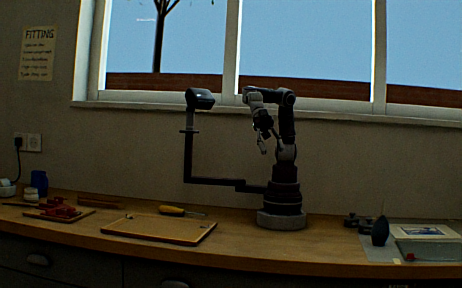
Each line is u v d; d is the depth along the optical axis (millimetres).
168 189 1799
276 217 1414
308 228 1455
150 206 1674
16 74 1908
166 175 1798
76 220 1353
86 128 1852
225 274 1173
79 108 1854
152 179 1809
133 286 1222
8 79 1918
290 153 1450
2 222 1254
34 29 1880
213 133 1758
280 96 1375
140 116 1806
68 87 1860
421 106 1746
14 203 1463
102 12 1966
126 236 1235
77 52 1860
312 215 1661
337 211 1688
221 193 1763
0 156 1944
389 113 1772
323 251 1191
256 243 1255
